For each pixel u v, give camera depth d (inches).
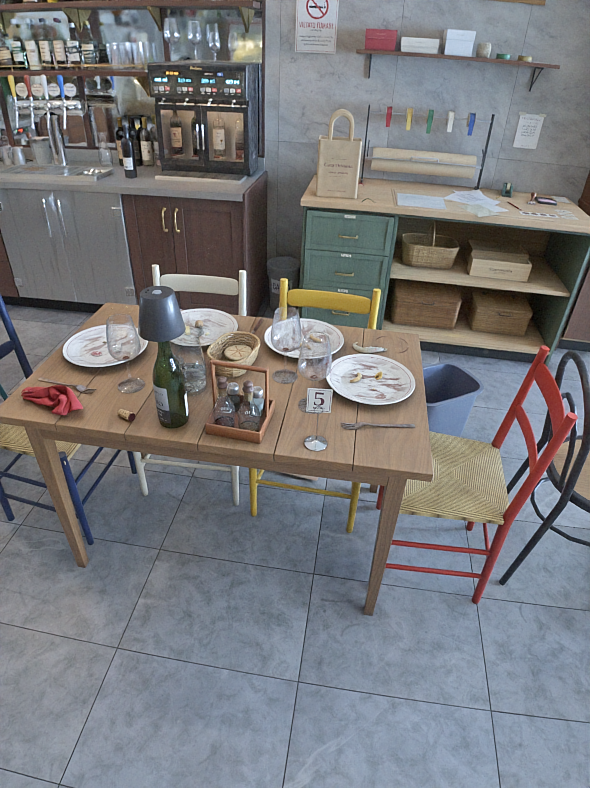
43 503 80.88
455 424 88.89
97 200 114.22
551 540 78.30
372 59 109.86
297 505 82.83
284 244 139.07
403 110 115.05
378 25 105.77
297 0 105.05
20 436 67.24
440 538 78.18
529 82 107.44
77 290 129.50
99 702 56.61
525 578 72.49
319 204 105.55
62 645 61.95
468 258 122.17
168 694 57.83
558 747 53.93
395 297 123.68
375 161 116.20
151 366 61.09
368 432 52.37
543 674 60.87
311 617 66.73
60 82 109.33
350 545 76.63
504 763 52.67
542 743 54.31
